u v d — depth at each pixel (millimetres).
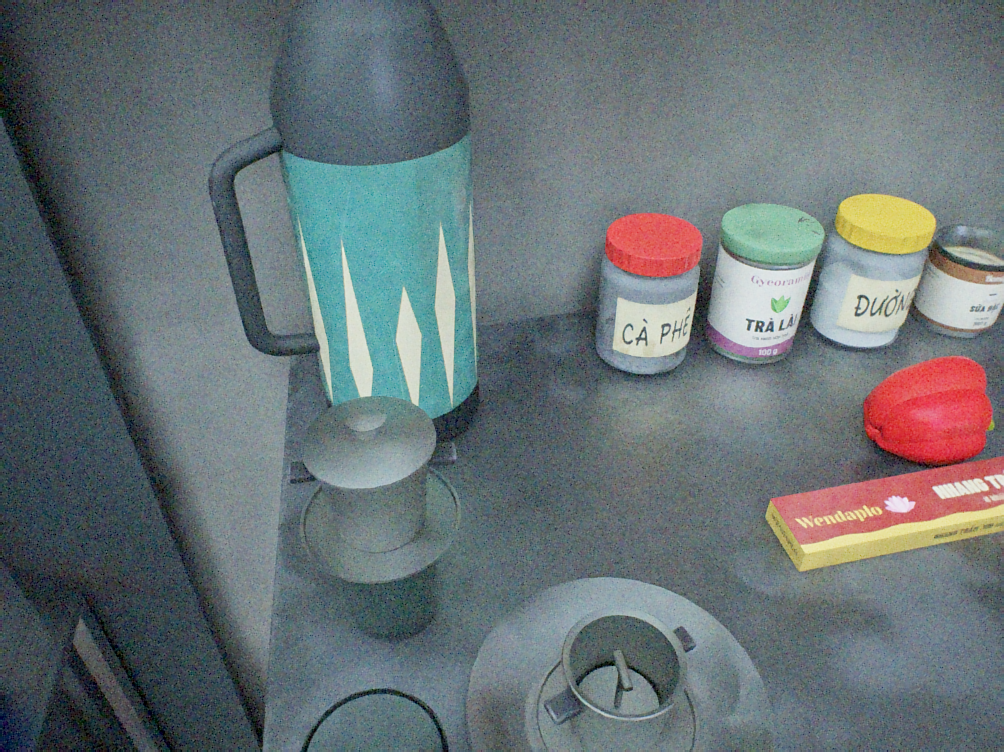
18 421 617
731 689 453
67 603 717
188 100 600
